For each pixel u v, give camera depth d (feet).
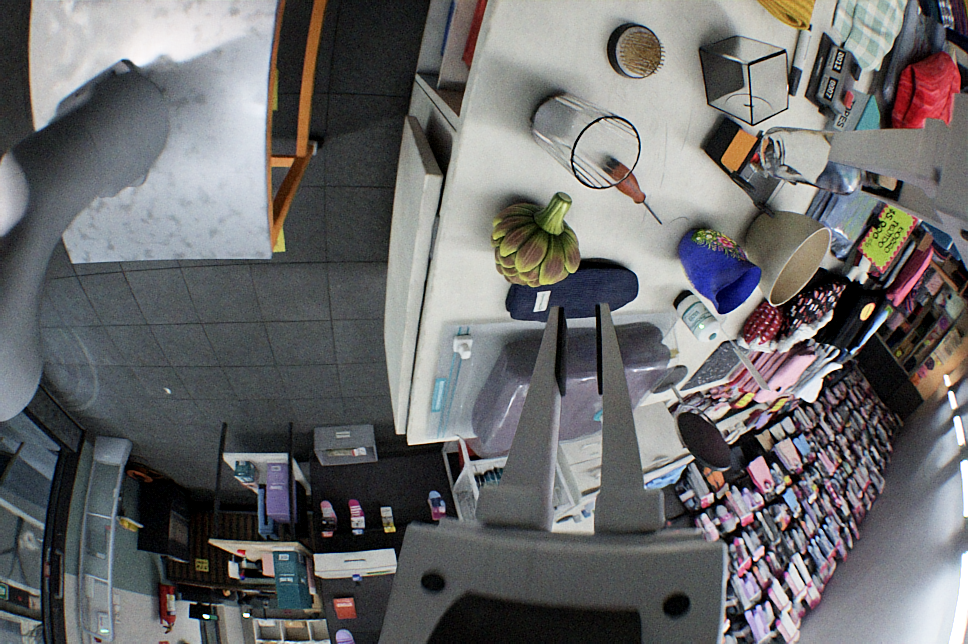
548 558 0.221
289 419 5.935
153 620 4.162
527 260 1.063
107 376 3.774
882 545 4.210
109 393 4.030
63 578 1.918
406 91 2.774
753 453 8.916
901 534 3.702
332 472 6.590
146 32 0.599
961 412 4.673
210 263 3.330
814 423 10.301
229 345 4.275
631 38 0.811
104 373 3.707
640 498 0.262
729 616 5.119
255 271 3.631
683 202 1.422
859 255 2.005
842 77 0.815
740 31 0.817
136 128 0.738
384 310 4.670
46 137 0.343
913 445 7.724
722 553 0.177
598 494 0.279
